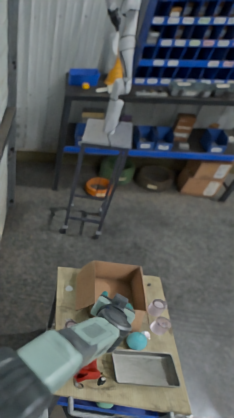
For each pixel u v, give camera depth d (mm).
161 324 1211
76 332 455
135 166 3402
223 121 2907
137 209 2932
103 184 3191
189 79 2412
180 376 1119
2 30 1597
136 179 3188
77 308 1259
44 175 3363
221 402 1756
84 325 491
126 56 1764
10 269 2466
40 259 2530
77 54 2653
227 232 2690
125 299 676
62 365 376
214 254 2520
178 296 2251
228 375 1858
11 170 2666
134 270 1341
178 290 2287
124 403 1062
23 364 363
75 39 2574
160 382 1102
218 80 2386
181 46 2326
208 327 2076
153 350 1188
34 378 348
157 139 2631
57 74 2806
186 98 2286
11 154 2432
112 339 508
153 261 2485
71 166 3472
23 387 327
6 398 318
